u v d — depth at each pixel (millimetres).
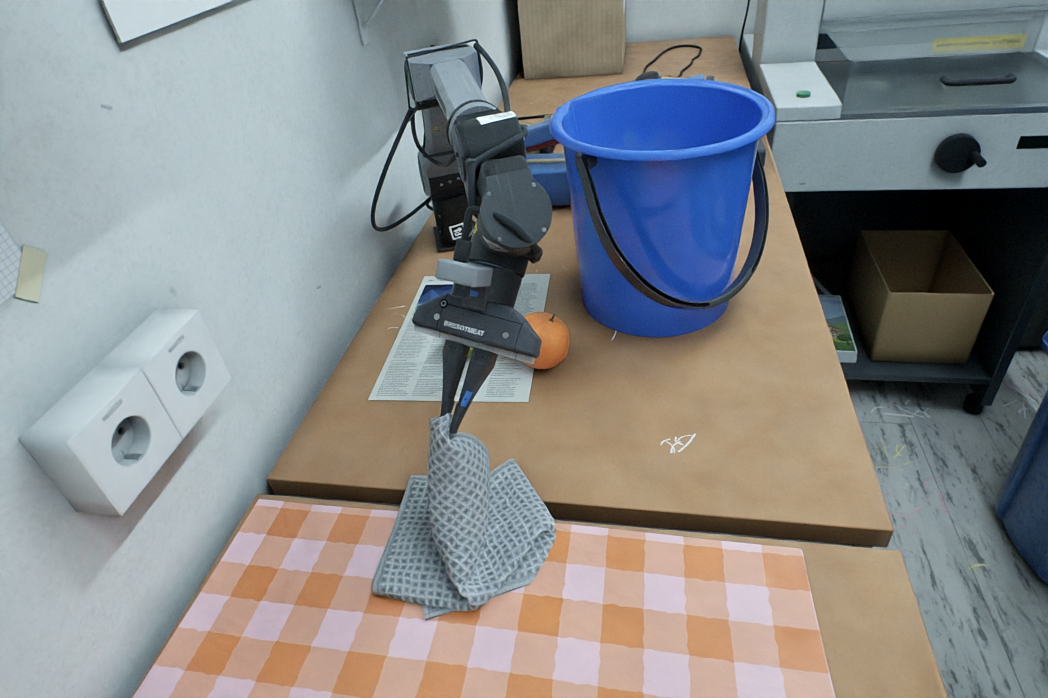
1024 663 1335
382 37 1049
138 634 580
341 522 676
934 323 1787
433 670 542
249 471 734
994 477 1702
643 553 609
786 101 1424
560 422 760
